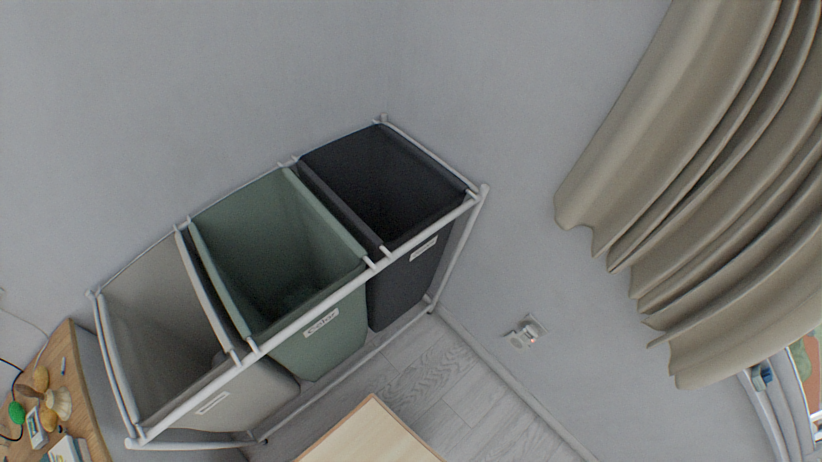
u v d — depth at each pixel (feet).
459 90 1.957
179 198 1.744
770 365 0.871
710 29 0.465
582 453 3.390
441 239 2.639
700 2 0.375
